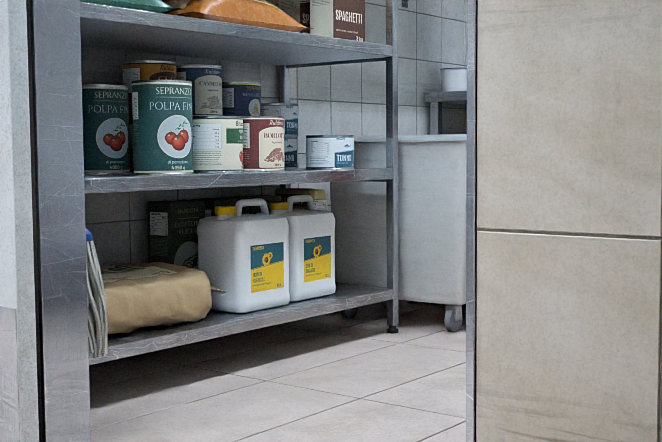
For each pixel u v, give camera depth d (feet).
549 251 3.934
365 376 8.620
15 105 5.868
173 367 9.038
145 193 9.928
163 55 10.048
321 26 10.070
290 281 9.691
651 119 3.645
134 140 8.292
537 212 3.957
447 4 14.344
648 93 3.646
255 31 8.724
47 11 6.024
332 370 8.866
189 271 8.619
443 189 10.502
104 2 7.813
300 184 11.854
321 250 9.987
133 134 8.316
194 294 8.501
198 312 8.541
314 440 6.723
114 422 7.208
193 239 9.761
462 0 14.674
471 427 4.200
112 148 8.722
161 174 8.182
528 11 3.928
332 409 7.526
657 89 3.624
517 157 3.997
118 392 8.110
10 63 5.832
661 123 3.623
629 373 3.758
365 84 12.822
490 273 4.108
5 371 6.045
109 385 8.357
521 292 4.023
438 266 10.637
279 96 11.443
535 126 3.939
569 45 3.828
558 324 3.929
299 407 7.592
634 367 3.744
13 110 5.858
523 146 3.978
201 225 9.232
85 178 7.326
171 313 8.269
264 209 9.595
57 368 6.183
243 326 8.748
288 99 11.450
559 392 3.945
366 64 12.823
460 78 13.771
